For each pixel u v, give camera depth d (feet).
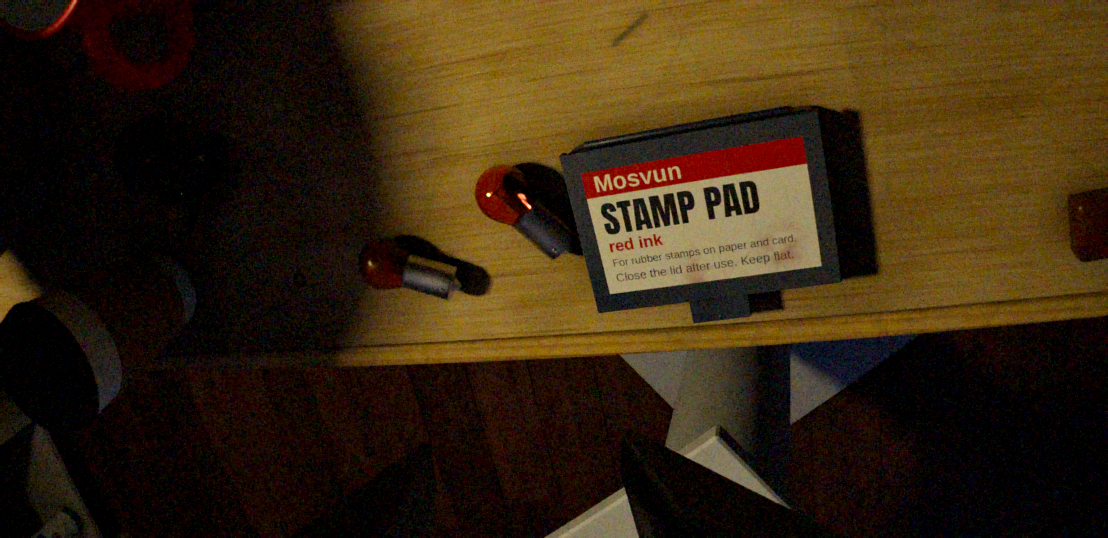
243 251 1.220
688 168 0.924
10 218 1.153
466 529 5.438
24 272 1.412
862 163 0.921
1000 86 0.837
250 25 1.057
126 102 1.169
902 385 4.159
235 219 1.199
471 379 4.884
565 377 4.698
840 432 4.374
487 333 1.157
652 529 0.393
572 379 4.691
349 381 5.161
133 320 1.098
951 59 0.842
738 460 1.154
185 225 1.233
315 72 1.061
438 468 5.263
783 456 2.479
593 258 1.003
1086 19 0.775
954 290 0.950
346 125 1.081
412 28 1.000
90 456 6.487
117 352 1.057
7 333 1.030
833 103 0.902
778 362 2.970
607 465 4.882
